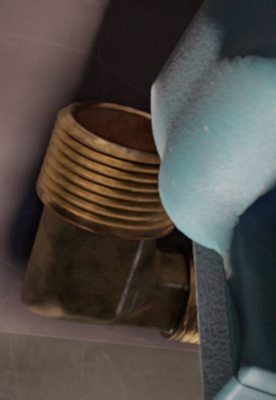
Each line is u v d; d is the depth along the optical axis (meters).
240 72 0.081
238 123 0.082
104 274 0.164
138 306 0.171
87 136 0.153
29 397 0.189
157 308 0.173
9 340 0.185
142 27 0.177
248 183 0.085
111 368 0.192
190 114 0.087
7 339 0.185
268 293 0.082
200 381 0.198
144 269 0.168
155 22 0.178
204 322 0.085
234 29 0.086
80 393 0.192
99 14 0.175
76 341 0.189
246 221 0.086
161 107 0.094
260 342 0.077
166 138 0.091
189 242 0.190
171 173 0.089
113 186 0.153
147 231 0.158
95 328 0.189
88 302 0.166
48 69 0.175
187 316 0.172
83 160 0.153
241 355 0.077
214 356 0.080
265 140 0.082
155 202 0.156
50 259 0.164
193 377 0.197
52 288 0.165
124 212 0.156
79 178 0.155
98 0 0.174
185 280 0.173
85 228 0.156
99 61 0.177
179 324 0.173
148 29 0.178
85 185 0.154
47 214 0.165
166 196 0.089
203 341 0.083
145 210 0.156
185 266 0.175
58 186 0.158
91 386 0.192
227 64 0.083
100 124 0.171
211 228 0.088
